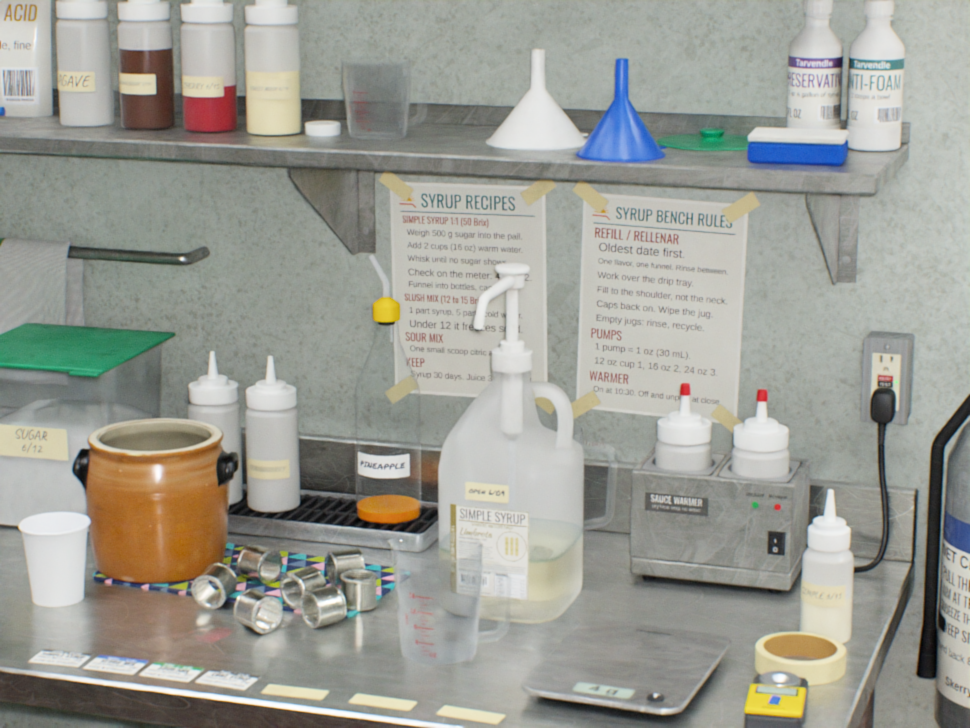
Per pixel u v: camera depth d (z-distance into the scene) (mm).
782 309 2667
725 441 2729
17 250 2904
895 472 2669
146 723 3095
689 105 2646
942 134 2559
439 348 2821
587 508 2743
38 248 2896
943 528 2554
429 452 2794
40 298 2908
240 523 2733
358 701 2209
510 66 2706
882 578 2574
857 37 2497
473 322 2798
